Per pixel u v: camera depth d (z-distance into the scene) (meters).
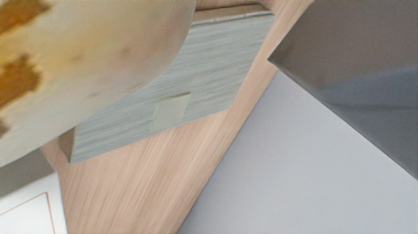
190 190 0.324
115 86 0.066
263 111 0.298
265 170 0.310
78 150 0.174
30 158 0.124
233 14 0.186
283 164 0.301
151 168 0.255
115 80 0.064
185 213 0.352
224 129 0.288
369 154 0.268
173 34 0.065
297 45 0.064
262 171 0.312
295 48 0.063
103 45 0.057
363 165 0.272
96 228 0.259
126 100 0.173
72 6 0.050
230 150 0.321
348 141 0.272
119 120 0.180
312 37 0.060
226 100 0.235
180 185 0.304
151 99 0.185
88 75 0.059
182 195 0.320
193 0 0.068
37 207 0.129
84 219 0.241
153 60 0.066
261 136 0.304
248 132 0.309
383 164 0.265
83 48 0.055
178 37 0.067
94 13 0.053
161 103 0.190
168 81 0.185
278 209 0.314
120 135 0.188
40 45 0.051
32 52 0.051
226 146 0.311
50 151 0.178
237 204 0.332
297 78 0.056
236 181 0.326
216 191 0.340
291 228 0.313
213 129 0.276
